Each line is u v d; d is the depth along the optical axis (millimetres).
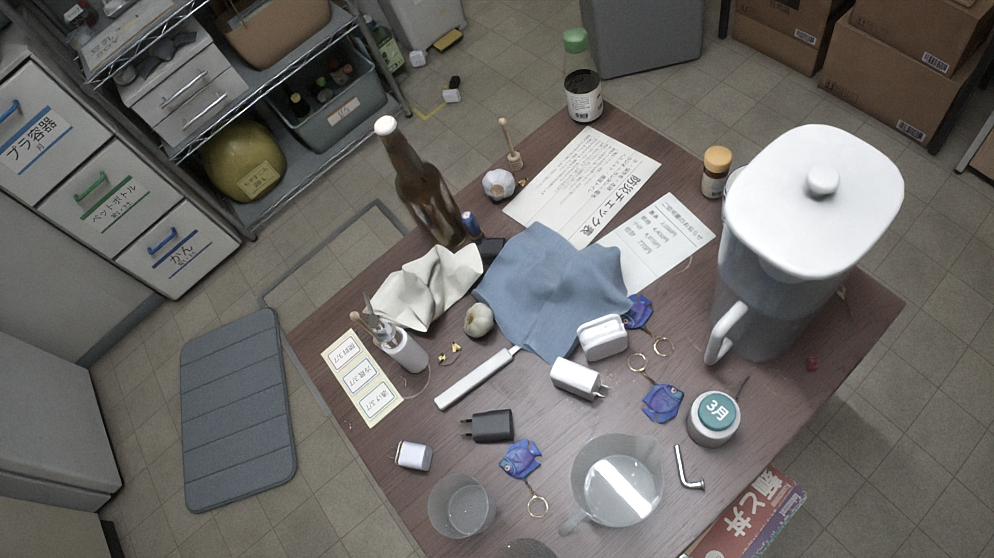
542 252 760
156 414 1682
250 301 1804
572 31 753
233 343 1719
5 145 1208
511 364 715
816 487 1124
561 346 707
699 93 1740
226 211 1780
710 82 1751
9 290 1499
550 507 617
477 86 2020
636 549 572
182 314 1860
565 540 595
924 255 1294
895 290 1276
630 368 668
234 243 1882
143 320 1899
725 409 548
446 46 2131
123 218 1552
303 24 1585
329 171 2005
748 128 1626
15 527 1156
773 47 1697
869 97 1489
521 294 741
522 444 654
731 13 1884
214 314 1819
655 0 1587
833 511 1090
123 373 1804
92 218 1484
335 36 1995
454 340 754
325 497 1410
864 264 1331
